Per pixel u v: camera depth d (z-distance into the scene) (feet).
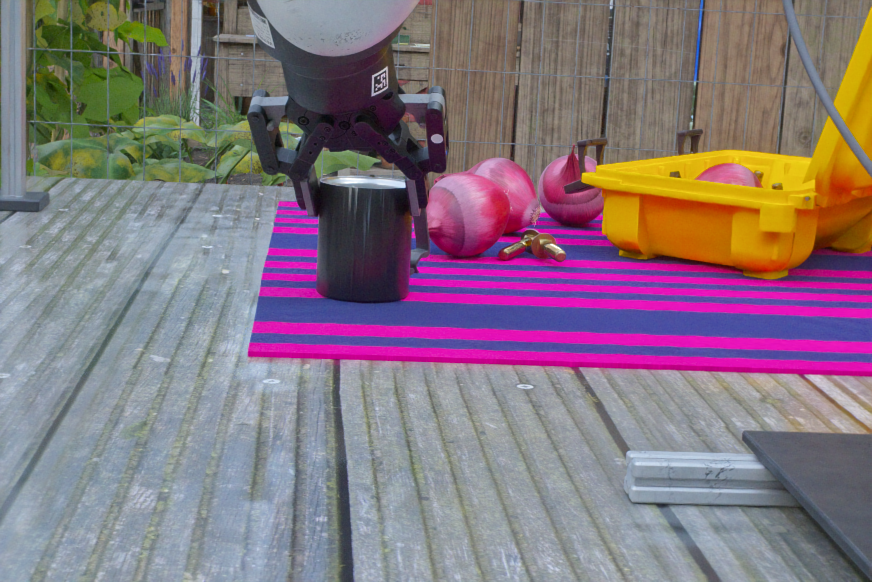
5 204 4.837
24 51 4.855
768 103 7.534
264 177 8.435
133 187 5.548
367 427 2.658
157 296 3.663
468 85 7.122
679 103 7.506
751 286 4.148
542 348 3.278
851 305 3.951
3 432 2.518
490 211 4.256
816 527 2.263
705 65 7.477
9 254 4.105
